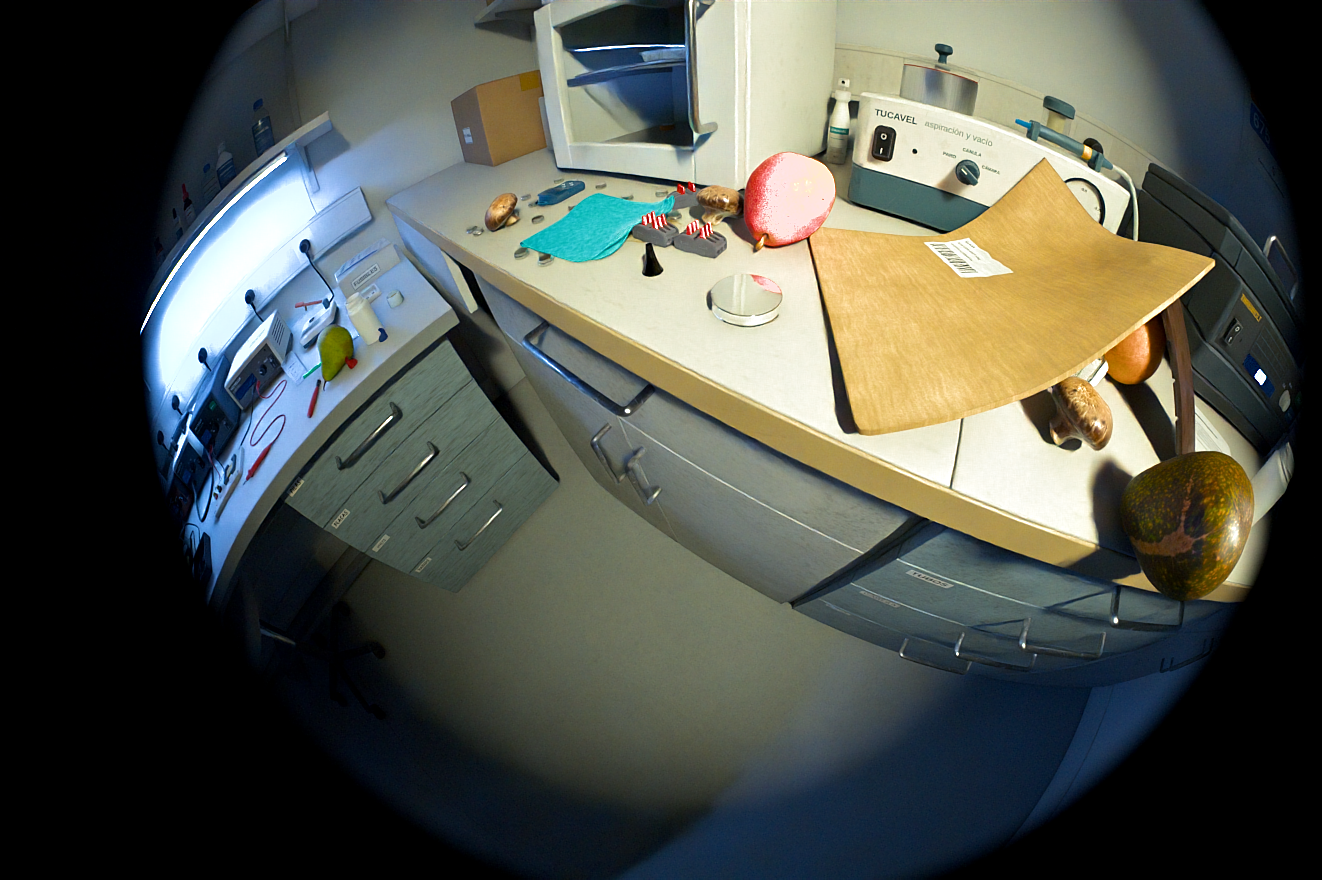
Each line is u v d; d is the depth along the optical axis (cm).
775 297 21.2
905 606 31.5
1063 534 9.6
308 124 26.0
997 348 14.7
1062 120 24.6
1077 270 16.7
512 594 71.7
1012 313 16.4
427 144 69.1
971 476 12.8
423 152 69.2
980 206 26.7
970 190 26.4
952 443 14.2
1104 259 15.3
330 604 36.9
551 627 66.6
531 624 66.1
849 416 15.8
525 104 61.1
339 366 34.0
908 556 23.4
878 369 16.2
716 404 18.5
